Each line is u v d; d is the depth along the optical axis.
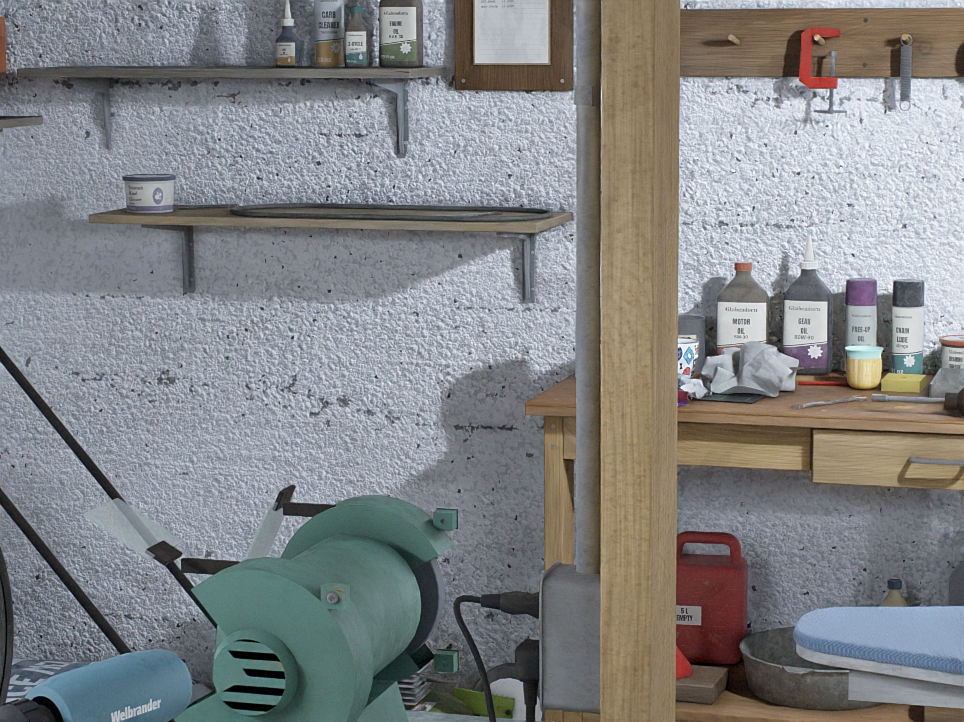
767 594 5.043
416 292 5.172
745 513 5.030
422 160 5.118
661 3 1.645
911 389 4.619
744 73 4.876
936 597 4.941
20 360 5.472
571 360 5.092
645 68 1.631
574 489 5.130
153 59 5.275
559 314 5.088
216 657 2.034
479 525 5.209
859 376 4.634
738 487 5.025
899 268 4.866
